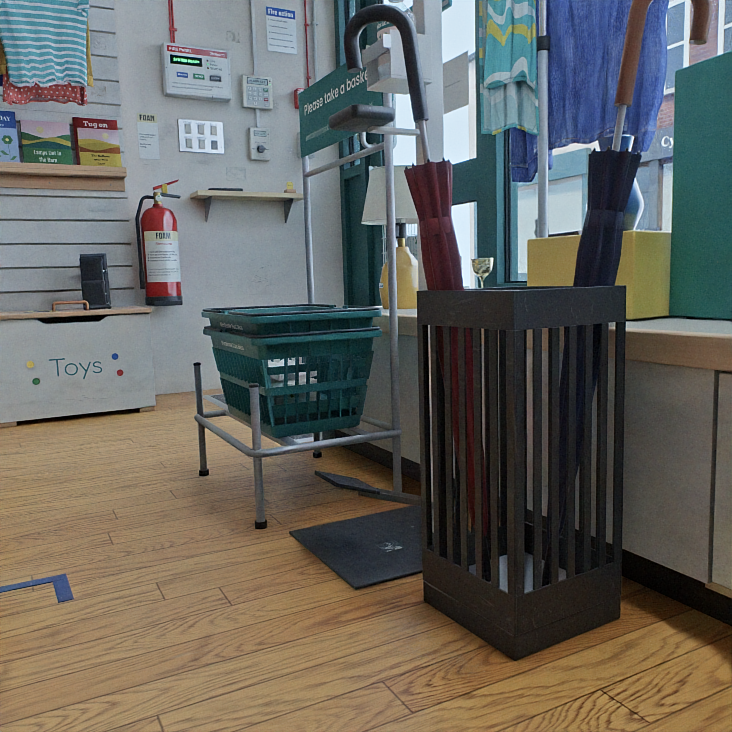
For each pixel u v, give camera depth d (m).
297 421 1.513
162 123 3.124
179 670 0.914
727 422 0.916
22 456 2.114
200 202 3.238
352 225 3.537
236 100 3.271
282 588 1.149
